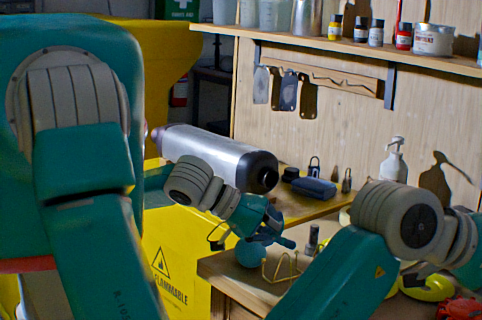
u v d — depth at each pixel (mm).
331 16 1322
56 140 463
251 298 978
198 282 1360
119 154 481
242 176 1287
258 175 1293
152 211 1468
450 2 1228
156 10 3635
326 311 455
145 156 2013
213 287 1113
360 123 1496
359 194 518
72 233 461
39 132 462
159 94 1959
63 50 571
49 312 822
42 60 536
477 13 1181
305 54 1603
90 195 469
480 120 1226
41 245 618
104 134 480
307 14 1384
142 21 1837
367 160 1499
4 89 548
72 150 466
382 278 472
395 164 1308
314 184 1461
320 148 1621
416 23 1148
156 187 954
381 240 468
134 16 3561
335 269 468
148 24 1839
